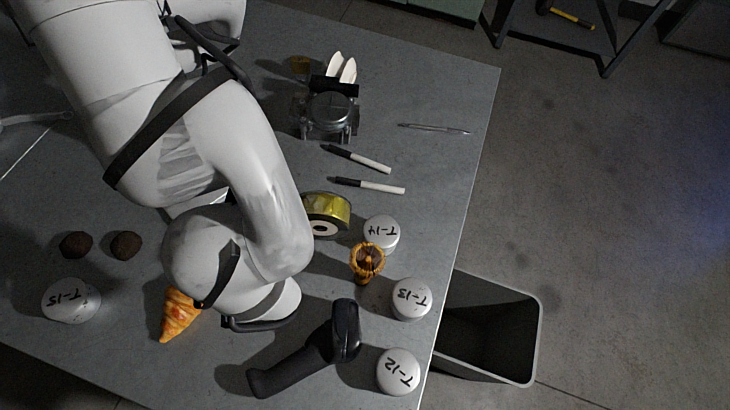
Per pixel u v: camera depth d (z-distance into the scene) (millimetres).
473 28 2263
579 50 2229
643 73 2161
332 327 543
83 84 238
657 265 1615
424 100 841
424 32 2244
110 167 260
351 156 749
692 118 2017
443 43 2207
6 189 696
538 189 1768
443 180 746
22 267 631
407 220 702
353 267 596
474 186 1760
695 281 1589
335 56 784
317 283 640
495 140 1891
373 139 785
